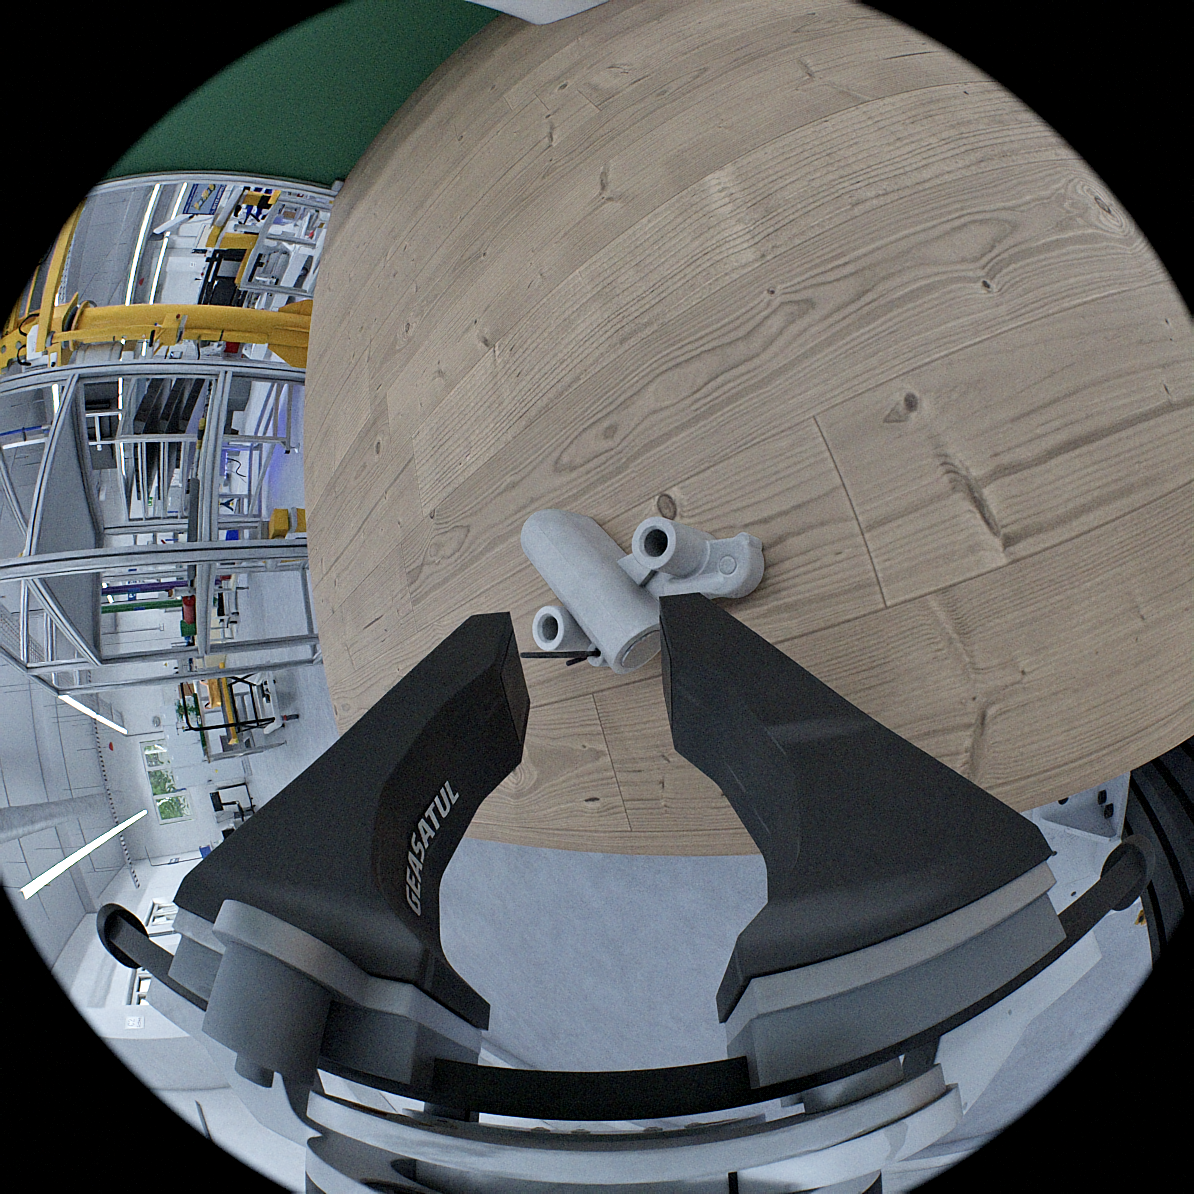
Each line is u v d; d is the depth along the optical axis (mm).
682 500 135
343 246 368
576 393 158
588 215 148
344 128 339
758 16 64
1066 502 67
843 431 103
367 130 364
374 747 67
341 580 317
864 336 95
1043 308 58
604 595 125
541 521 141
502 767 92
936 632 92
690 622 91
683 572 120
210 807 8487
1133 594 54
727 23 77
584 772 168
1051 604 72
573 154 149
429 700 77
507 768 93
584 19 127
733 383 121
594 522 155
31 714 2760
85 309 996
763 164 99
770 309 110
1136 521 52
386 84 284
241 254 2731
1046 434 68
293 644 1764
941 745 91
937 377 84
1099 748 61
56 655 1095
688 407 131
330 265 394
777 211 101
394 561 254
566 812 176
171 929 3006
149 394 1975
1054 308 56
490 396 190
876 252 86
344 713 337
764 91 87
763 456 118
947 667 91
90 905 2507
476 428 197
